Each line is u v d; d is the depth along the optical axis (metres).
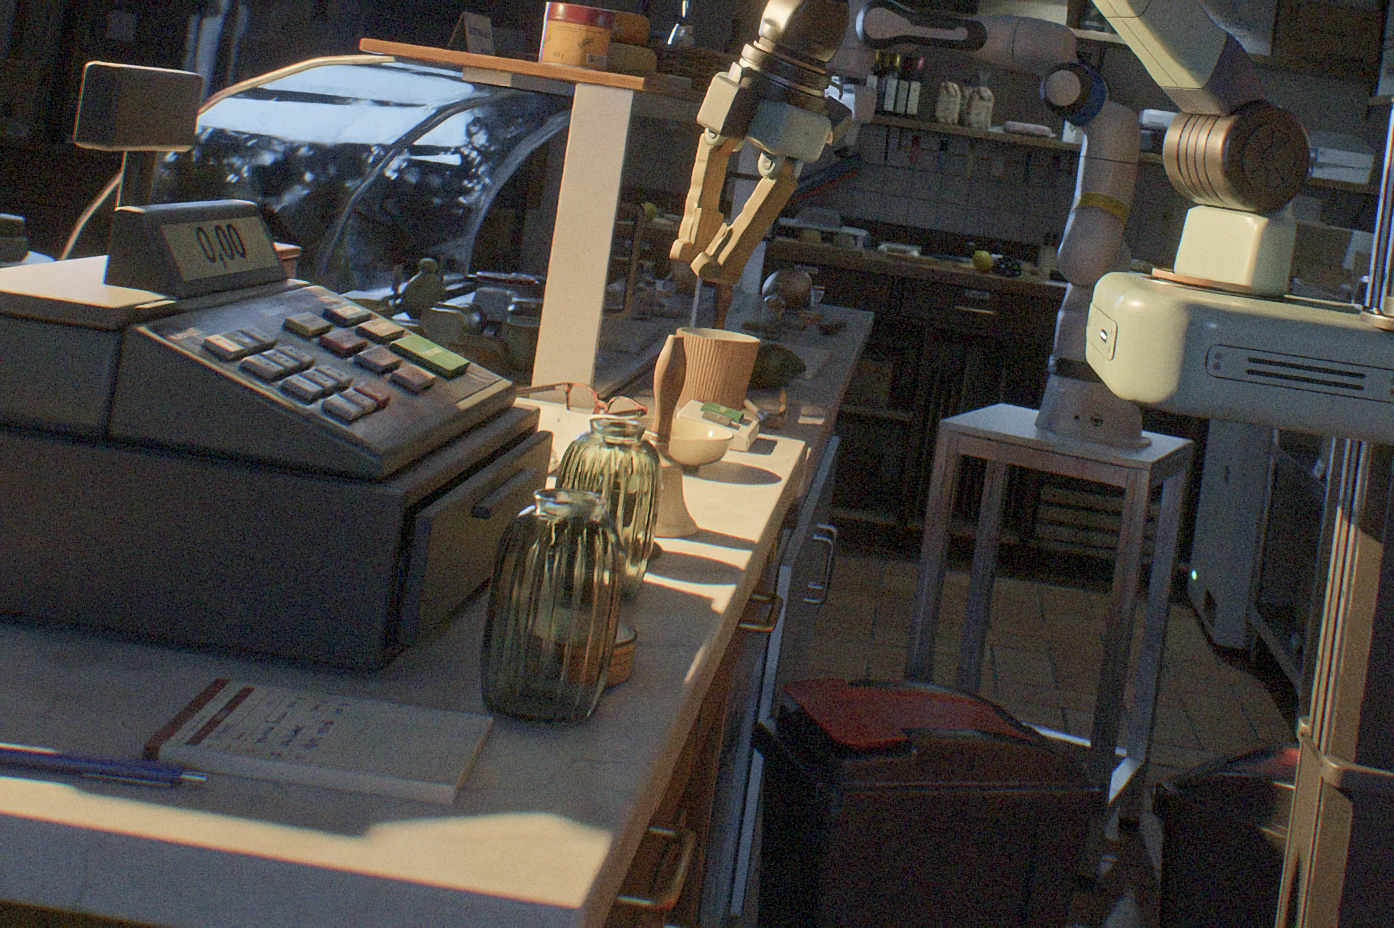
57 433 1.062
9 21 6.628
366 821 0.841
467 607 1.209
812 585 3.311
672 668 1.140
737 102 1.227
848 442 6.409
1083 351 3.475
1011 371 6.391
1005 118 6.440
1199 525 5.547
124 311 1.070
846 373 2.948
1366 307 1.408
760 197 1.239
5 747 0.845
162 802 0.830
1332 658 1.372
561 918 0.782
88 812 0.808
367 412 1.113
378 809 0.857
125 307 1.074
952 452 3.405
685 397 2.226
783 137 1.225
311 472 1.055
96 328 1.125
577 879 0.811
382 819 0.846
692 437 1.852
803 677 3.712
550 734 0.990
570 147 2.111
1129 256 3.568
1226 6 6.148
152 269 1.183
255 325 1.187
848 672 4.374
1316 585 4.253
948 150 6.434
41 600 1.042
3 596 1.043
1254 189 1.362
